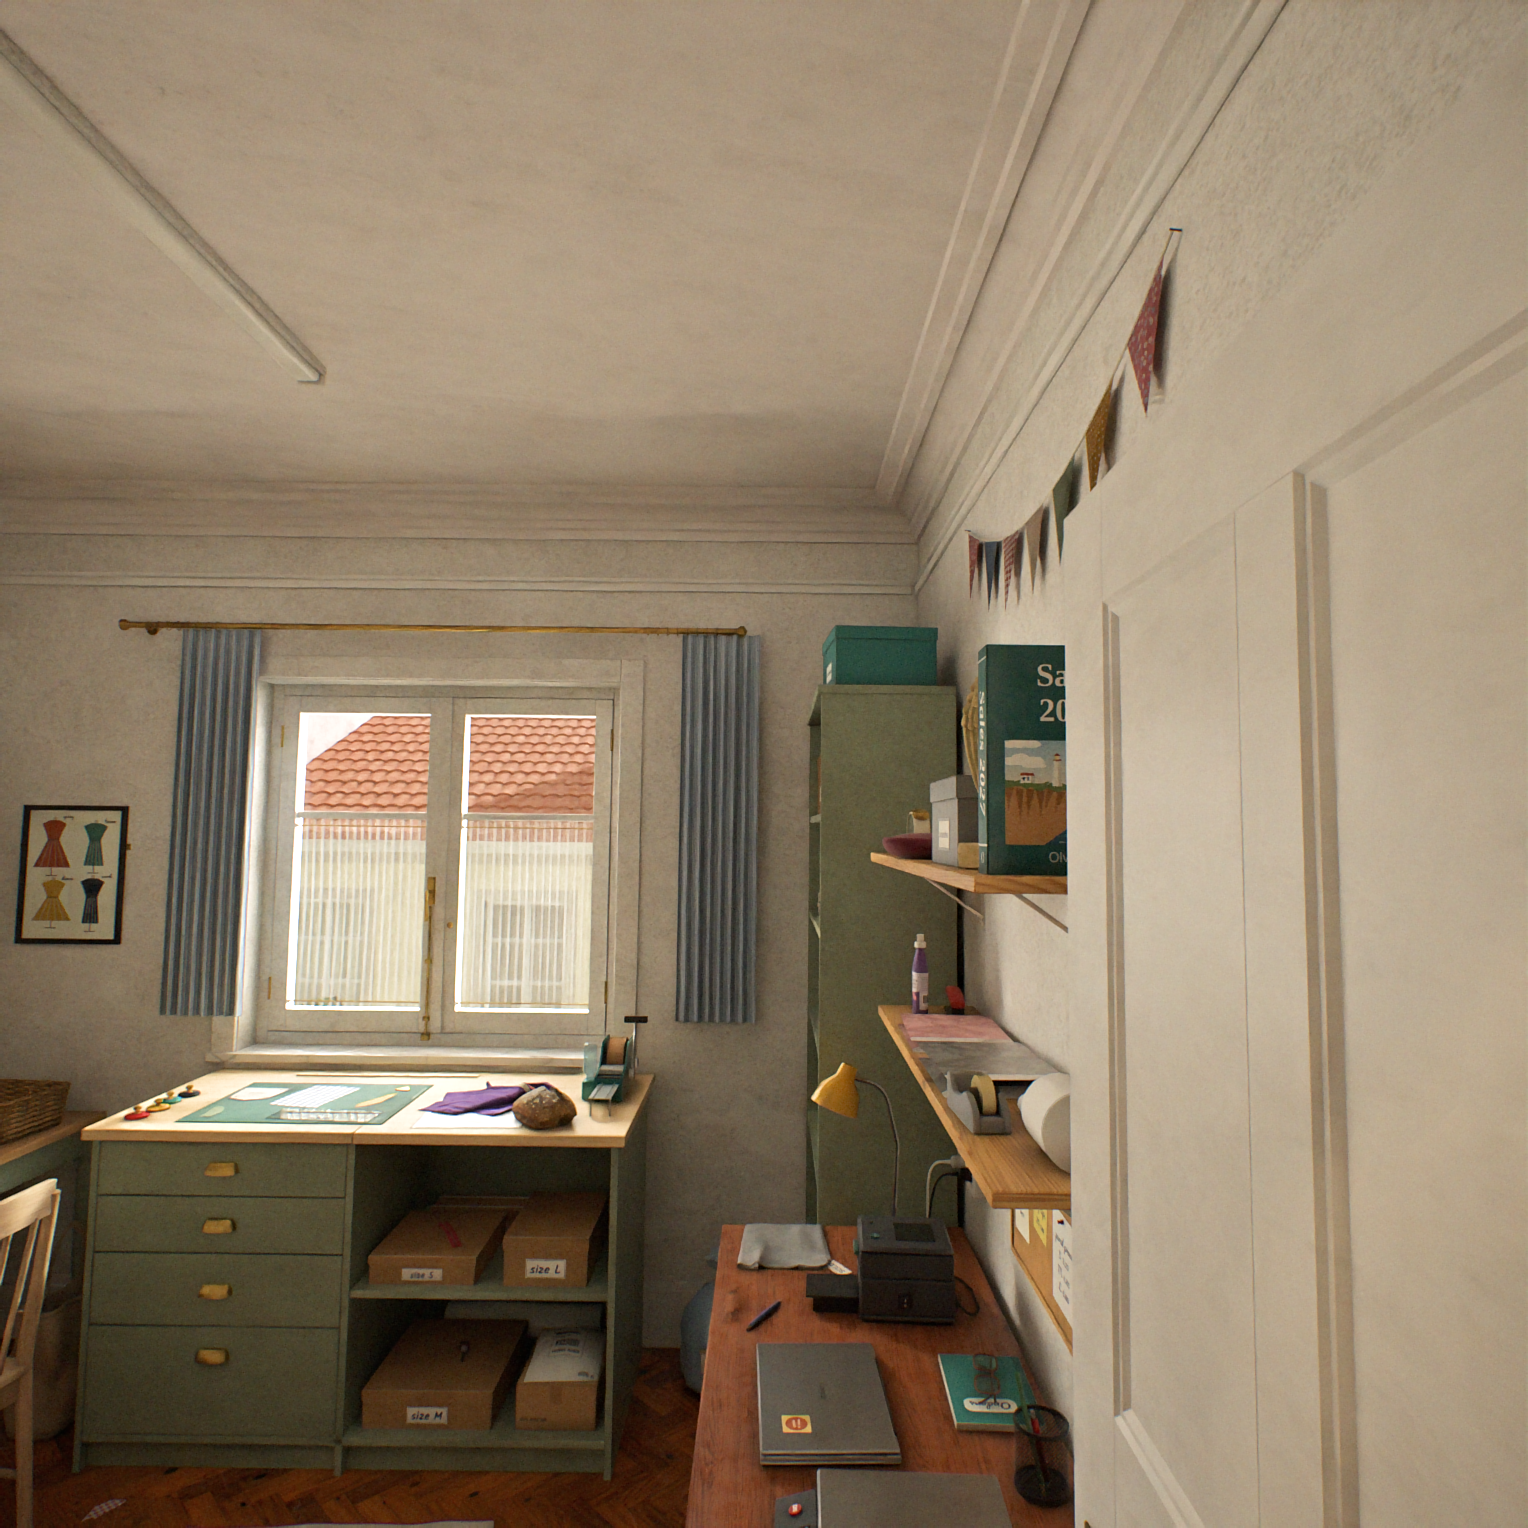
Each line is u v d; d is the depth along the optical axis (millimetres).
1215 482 692
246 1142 2634
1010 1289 2020
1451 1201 457
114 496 3343
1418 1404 479
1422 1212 477
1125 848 883
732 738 3309
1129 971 870
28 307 2194
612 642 3424
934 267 1996
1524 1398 412
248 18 1399
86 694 3415
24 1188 3287
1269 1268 605
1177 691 774
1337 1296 540
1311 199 928
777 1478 1465
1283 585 598
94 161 1635
